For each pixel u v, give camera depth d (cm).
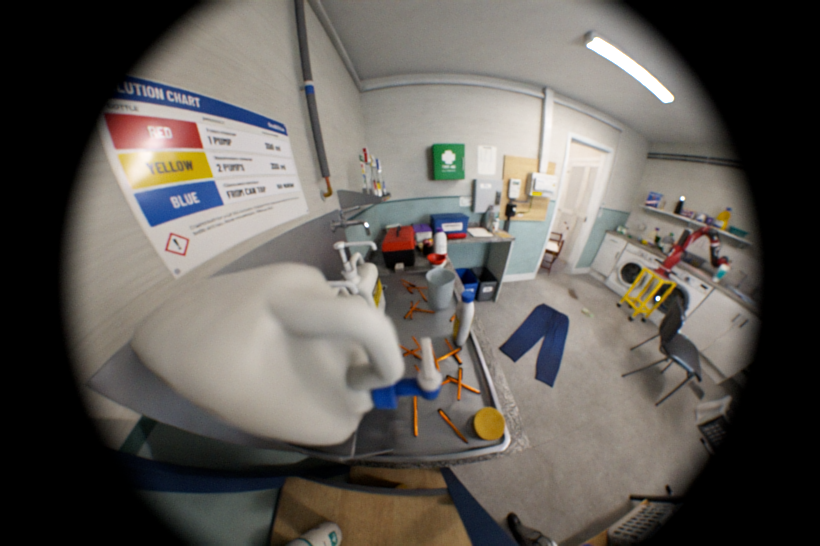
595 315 134.3
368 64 64.1
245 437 14.2
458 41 45.3
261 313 6.1
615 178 113.5
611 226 155.6
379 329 7.6
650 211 103.0
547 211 153.8
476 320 57.7
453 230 140.2
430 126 110.0
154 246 7.6
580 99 69.4
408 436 28.2
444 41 46.3
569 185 200.6
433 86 87.5
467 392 35.9
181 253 11.2
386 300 72.6
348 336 7.1
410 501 15.0
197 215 13.1
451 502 14.3
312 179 45.4
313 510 12.1
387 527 11.1
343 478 34.2
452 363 43.9
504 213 157.2
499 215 158.9
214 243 16.4
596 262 187.2
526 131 104.9
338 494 15.4
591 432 53.0
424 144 120.1
